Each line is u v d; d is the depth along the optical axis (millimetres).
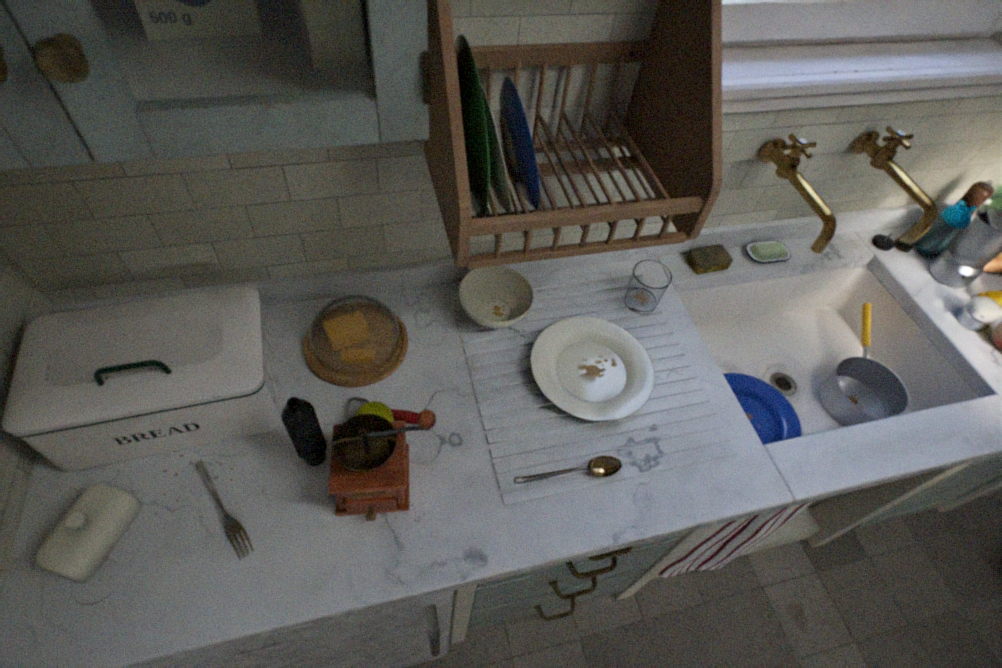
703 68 770
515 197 1093
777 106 1058
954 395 1258
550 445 999
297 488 918
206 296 937
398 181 995
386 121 559
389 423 847
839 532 1711
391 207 1037
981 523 1938
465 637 1587
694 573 1750
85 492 838
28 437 801
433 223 1094
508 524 913
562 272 1267
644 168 872
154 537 853
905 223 1474
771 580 1758
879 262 1393
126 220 924
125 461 919
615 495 959
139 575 820
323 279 1115
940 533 1902
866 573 1798
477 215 814
